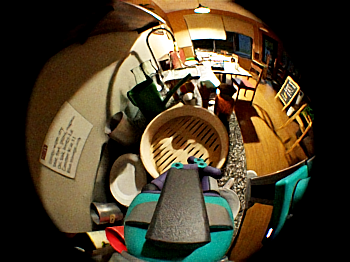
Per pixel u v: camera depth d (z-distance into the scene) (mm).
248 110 1157
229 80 1788
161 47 791
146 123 384
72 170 129
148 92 272
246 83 931
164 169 234
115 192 218
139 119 417
